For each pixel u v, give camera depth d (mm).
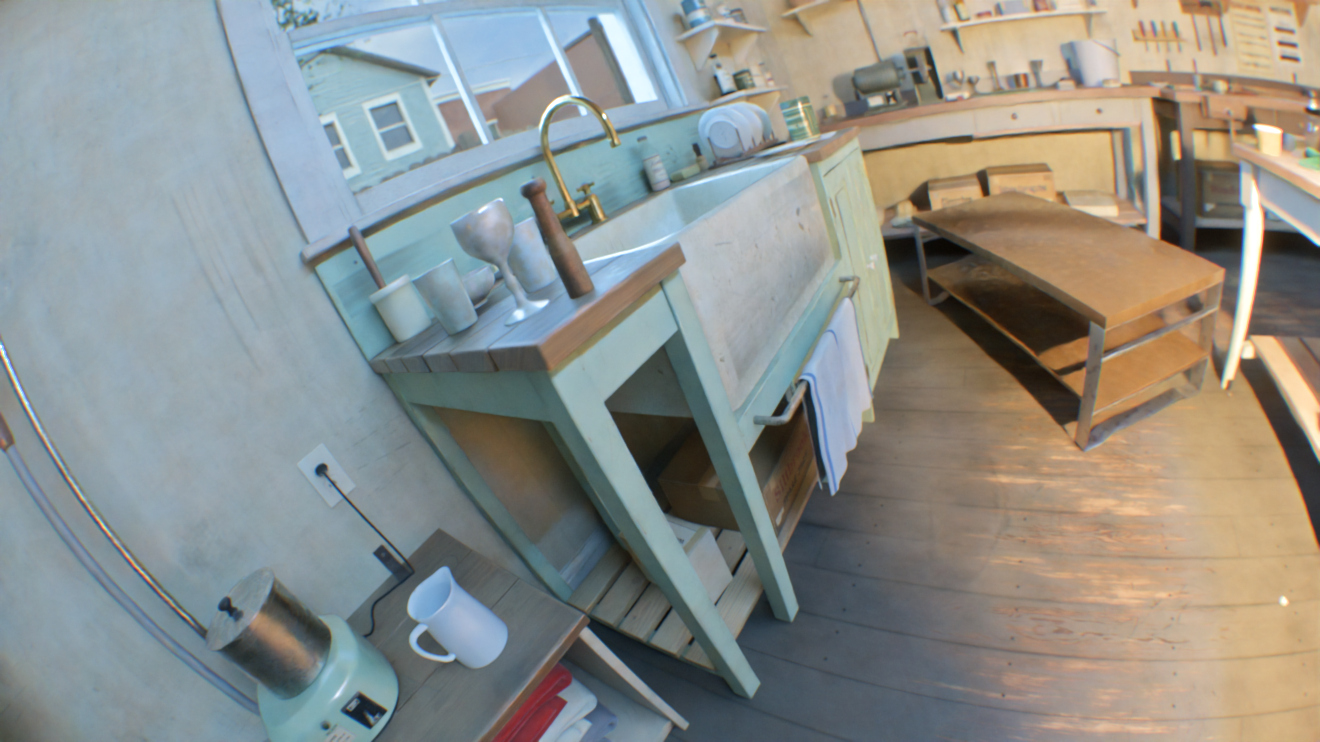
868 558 1032
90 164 318
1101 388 887
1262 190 384
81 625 287
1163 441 778
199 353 550
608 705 863
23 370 253
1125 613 551
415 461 898
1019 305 1362
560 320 452
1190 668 353
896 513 1108
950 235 1462
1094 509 787
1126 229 966
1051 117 1389
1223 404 692
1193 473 647
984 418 1229
